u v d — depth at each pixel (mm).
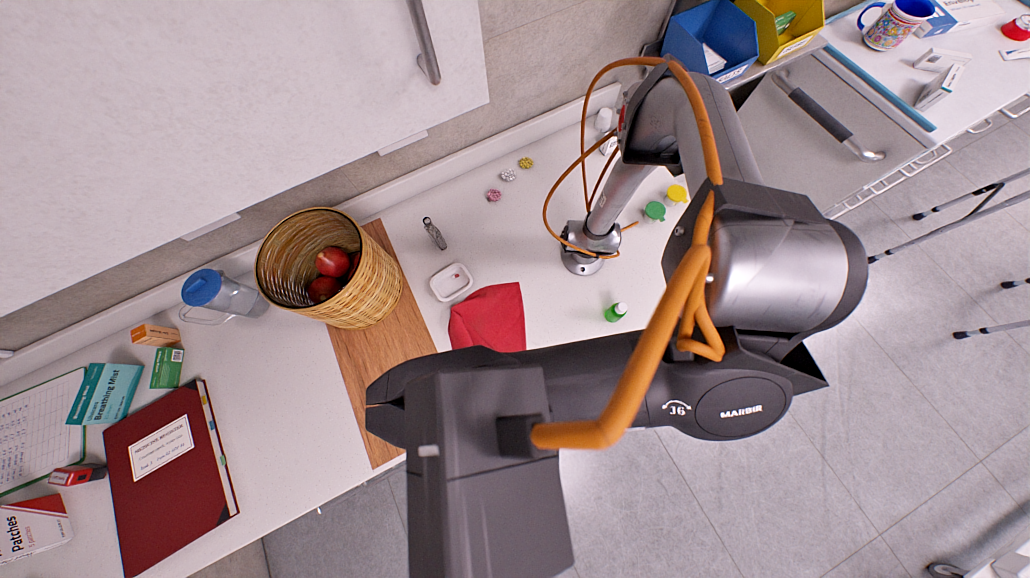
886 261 1645
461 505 88
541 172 851
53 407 706
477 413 101
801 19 762
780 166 1099
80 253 264
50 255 253
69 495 649
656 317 85
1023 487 1302
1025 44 832
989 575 1105
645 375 76
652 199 809
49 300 626
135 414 674
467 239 797
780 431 1418
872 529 1285
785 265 145
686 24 742
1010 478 1315
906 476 1338
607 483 1386
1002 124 1884
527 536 95
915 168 1082
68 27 161
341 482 635
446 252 788
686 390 178
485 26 572
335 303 565
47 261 256
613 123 892
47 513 615
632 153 342
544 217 525
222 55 200
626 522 1337
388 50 243
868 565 1248
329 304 555
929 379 1455
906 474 1340
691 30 765
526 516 98
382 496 1411
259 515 623
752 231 149
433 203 835
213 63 201
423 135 702
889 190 1776
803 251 146
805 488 1344
